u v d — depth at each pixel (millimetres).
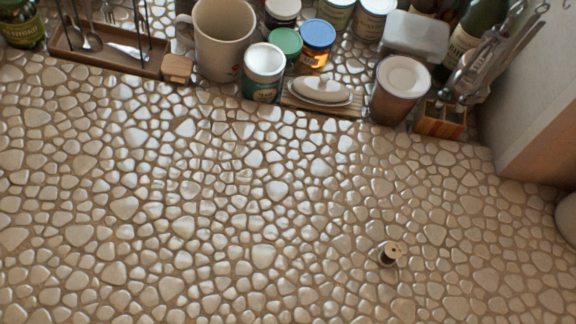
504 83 1065
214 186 971
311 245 943
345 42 1216
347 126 1075
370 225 977
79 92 1029
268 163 1011
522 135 991
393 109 1060
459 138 1128
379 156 1052
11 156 947
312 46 1110
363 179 1021
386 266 938
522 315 935
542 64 954
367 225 976
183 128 1022
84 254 883
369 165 1039
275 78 1032
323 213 976
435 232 987
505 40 810
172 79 1053
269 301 886
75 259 877
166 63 1065
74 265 872
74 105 1013
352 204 992
